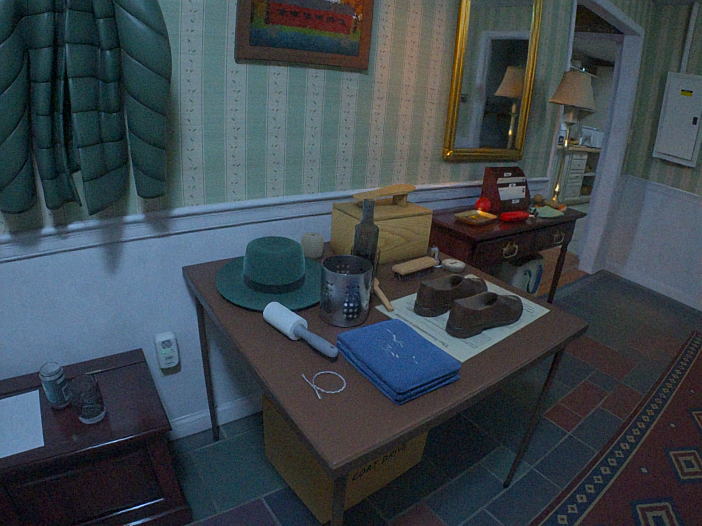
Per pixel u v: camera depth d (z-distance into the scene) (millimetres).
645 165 3011
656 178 2953
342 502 697
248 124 1231
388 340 867
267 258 1060
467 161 1871
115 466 939
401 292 1171
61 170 908
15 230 938
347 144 1465
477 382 810
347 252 1358
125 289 1186
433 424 726
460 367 805
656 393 1834
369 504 1284
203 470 1351
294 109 1299
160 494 1065
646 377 1977
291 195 1411
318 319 1003
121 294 1183
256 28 1113
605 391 1875
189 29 1022
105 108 902
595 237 3255
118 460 940
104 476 928
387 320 956
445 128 1715
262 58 1151
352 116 1433
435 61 1553
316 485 1160
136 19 760
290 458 1267
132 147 929
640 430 1591
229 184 1267
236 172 1266
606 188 3095
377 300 1116
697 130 2504
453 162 1818
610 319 2596
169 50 832
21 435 833
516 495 1320
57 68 799
